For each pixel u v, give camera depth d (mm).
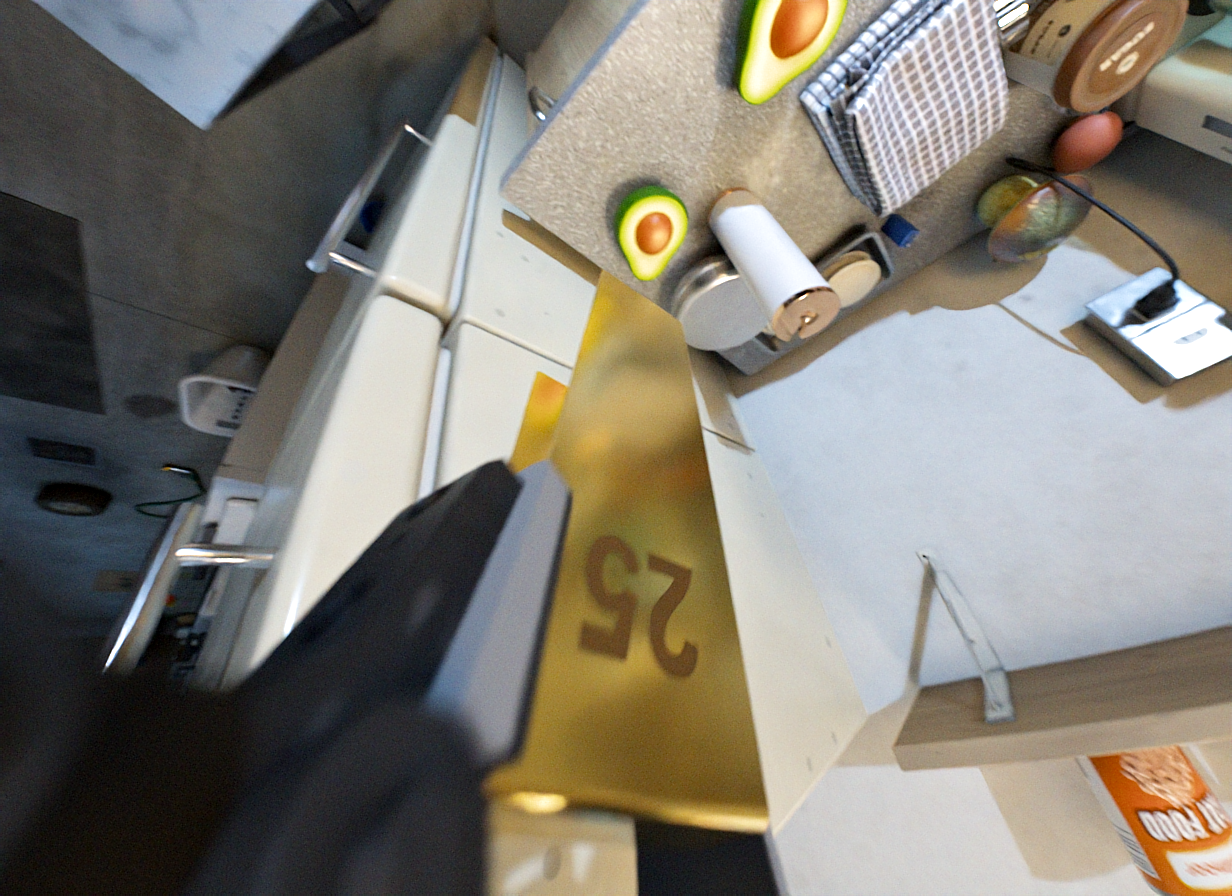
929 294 602
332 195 1132
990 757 261
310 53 565
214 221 1107
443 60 933
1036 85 339
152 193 1004
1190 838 212
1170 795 225
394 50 894
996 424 487
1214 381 360
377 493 179
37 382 1401
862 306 675
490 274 349
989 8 270
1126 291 403
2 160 847
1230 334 335
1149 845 225
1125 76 300
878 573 522
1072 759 341
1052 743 243
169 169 971
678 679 53
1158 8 259
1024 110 405
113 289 1191
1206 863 203
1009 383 491
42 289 1123
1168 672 262
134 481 2093
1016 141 437
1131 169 464
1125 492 383
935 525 496
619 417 90
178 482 2190
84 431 1684
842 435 624
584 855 153
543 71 679
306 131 985
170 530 143
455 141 444
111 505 2252
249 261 1233
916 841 393
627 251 415
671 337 149
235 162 1000
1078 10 287
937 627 456
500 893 128
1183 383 377
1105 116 387
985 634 423
